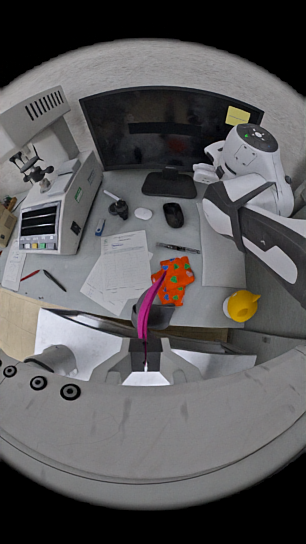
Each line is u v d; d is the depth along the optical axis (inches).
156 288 5.26
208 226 17.55
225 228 7.39
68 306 16.64
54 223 13.50
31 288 17.64
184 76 4.57
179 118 8.85
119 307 16.20
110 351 20.94
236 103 4.89
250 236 5.14
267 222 3.88
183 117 8.63
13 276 18.33
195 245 17.31
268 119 6.25
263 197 5.95
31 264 18.59
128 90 5.70
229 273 15.97
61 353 19.02
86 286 17.05
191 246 17.31
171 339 33.07
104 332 21.77
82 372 20.19
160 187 19.33
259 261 5.38
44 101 3.80
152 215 18.71
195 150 12.70
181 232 17.84
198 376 2.17
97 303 16.49
